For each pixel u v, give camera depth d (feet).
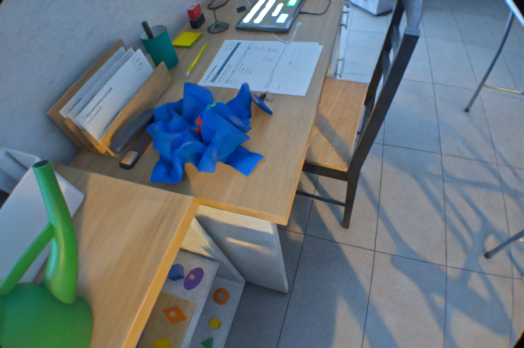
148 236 1.323
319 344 3.096
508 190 3.785
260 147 1.722
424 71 5.594
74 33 1.722
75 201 1.450
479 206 3.733
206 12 3.025
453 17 6.811
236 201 1.519
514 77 5.177
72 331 0.964
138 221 1.381
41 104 1.616
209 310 3.144
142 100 1.983
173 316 2.128
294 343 3.143
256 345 3.187
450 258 3.402
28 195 1.175
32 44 1.458
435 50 5.988
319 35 2.389
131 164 1.764
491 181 3.922
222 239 2.180
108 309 1.138
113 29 2.035
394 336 3.009
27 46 1.430
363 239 3.752
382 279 3.411
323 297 3.401
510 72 5.282
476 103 4.882
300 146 1.681
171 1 2.611
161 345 2.046
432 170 4.204
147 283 1.187
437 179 4.100
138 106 1.955
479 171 4.056
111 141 1.774
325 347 3.067
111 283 1.207
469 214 3.694
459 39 6.162
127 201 1.465
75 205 1.454
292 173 1.574
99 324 1.103
